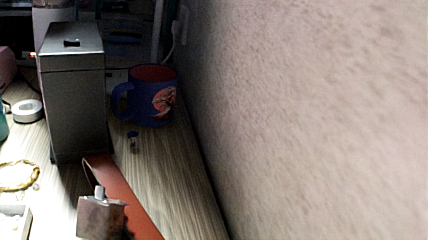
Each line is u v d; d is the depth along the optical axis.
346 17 0.160
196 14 0.552
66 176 0.378
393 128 0.129
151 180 0.405
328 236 0.171
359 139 0.152
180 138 0.507
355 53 0.155
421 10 0.109
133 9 1.429
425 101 0.111
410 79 0.118
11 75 0.573
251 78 0.298
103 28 1.110
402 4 0.119
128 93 0.501
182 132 0.524
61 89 0.324
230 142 0.357
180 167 0.440
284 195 0.229
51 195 0.343
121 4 1.475
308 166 0.199
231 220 0.347
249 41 0.303
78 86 0.332
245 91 0.313
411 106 0.118
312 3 0.193
